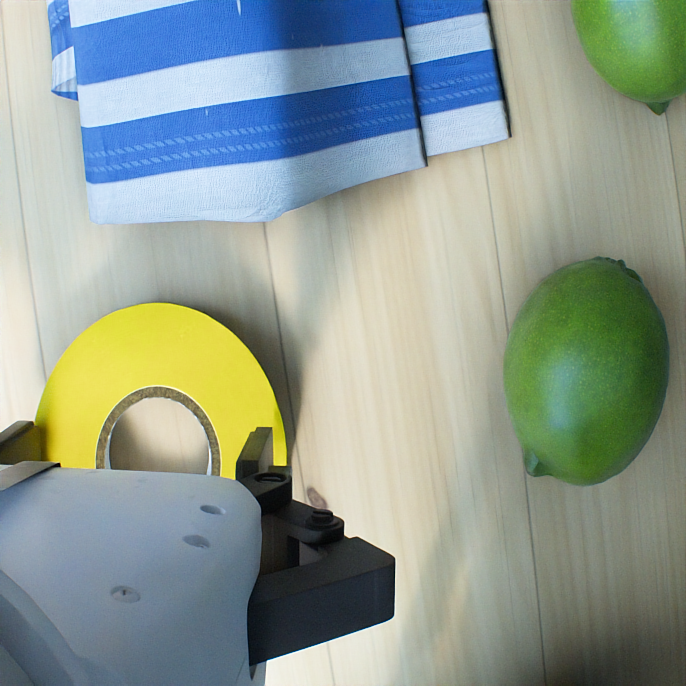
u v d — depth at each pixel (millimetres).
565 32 344
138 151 287
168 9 272
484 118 333
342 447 333
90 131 288
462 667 346
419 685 343
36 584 139
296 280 327
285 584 194
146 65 278
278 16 276
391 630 340
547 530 351
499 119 335
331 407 331
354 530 335
